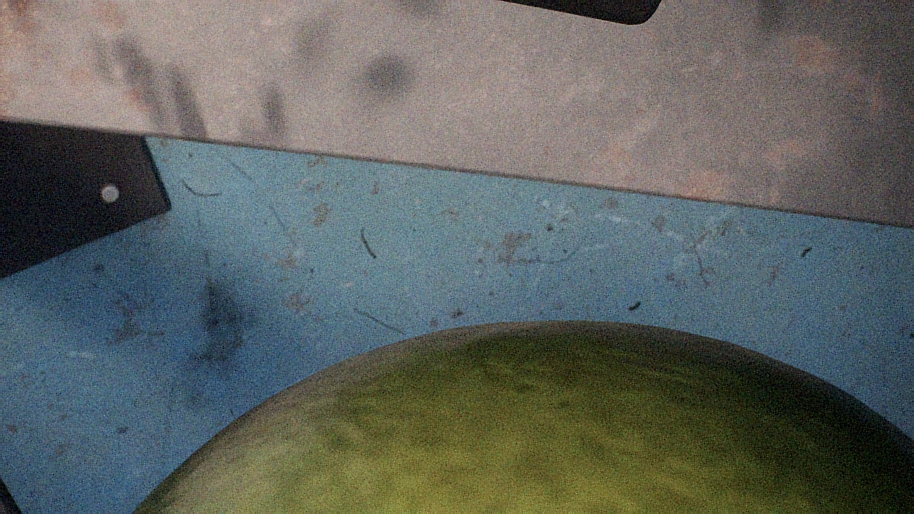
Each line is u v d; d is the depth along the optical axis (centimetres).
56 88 39.6
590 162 48.0
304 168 145.1
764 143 50.6
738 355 6.3
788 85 49.6
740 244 173.5
